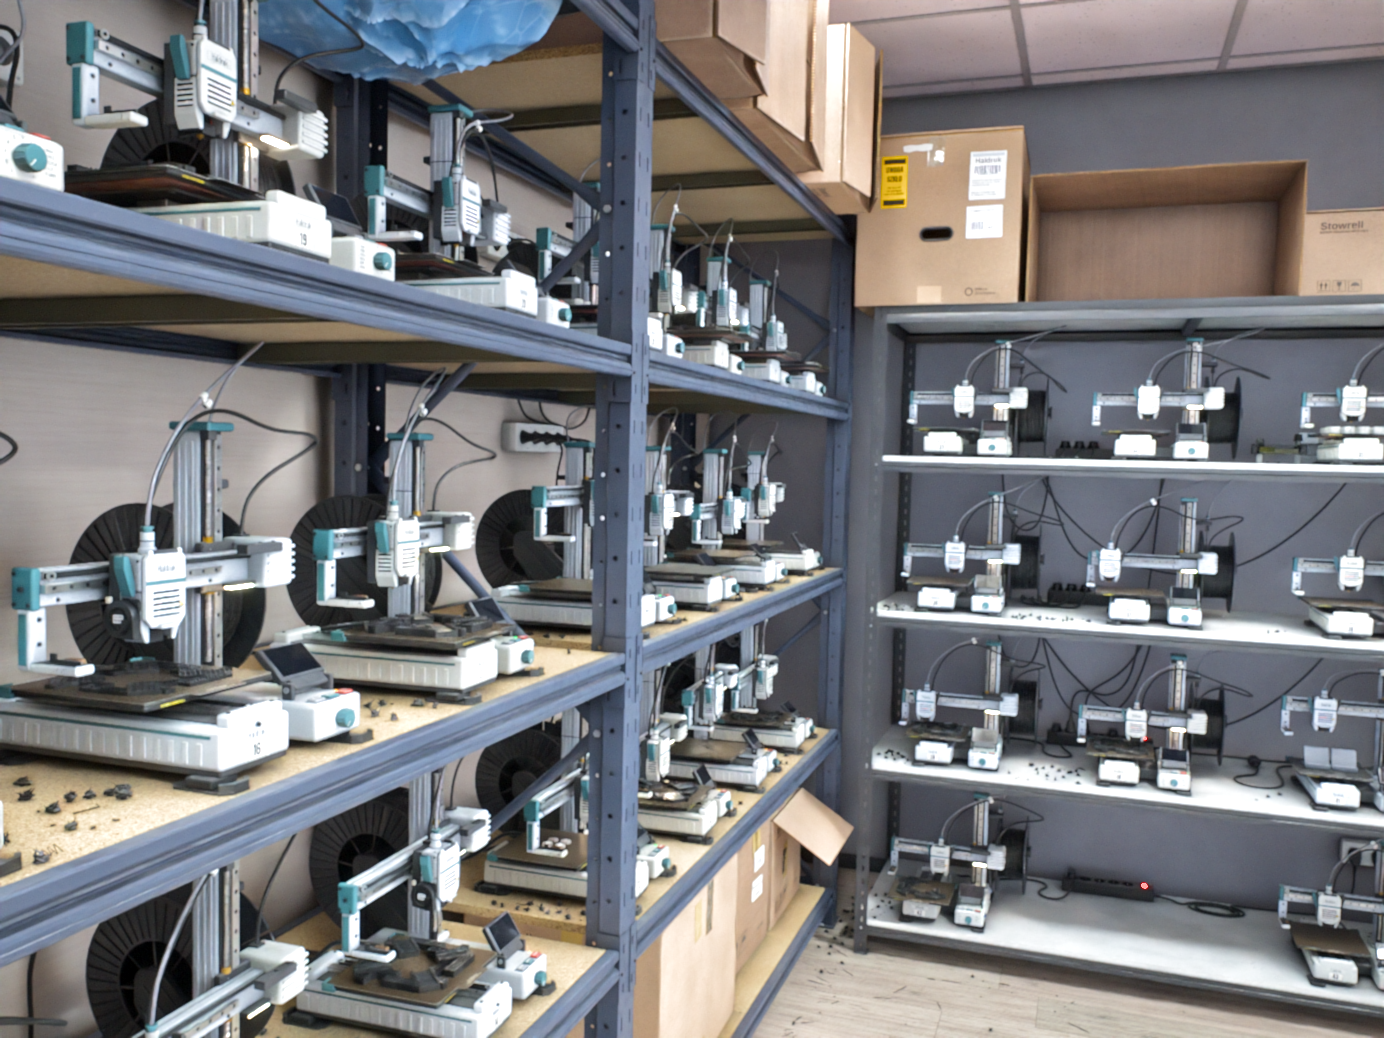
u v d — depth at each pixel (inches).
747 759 119.56
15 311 54.23
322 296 45.86
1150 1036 120.88
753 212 129.22
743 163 108.05
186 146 59.22
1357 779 123.45
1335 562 125.99
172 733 44.81
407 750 52.99
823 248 165.84
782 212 128.86
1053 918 140.83
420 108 92.91
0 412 61.04
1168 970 127.84
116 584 46.13
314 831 87.56
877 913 141.04
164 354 68.16
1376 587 144.41
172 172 45.14
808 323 167.09
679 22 78.48
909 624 135.54
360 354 71.13
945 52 142.98
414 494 69.67
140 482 70.18
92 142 65.85
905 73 151.00
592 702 78.98
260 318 49.34
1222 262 141.35
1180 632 125.80
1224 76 147.48
